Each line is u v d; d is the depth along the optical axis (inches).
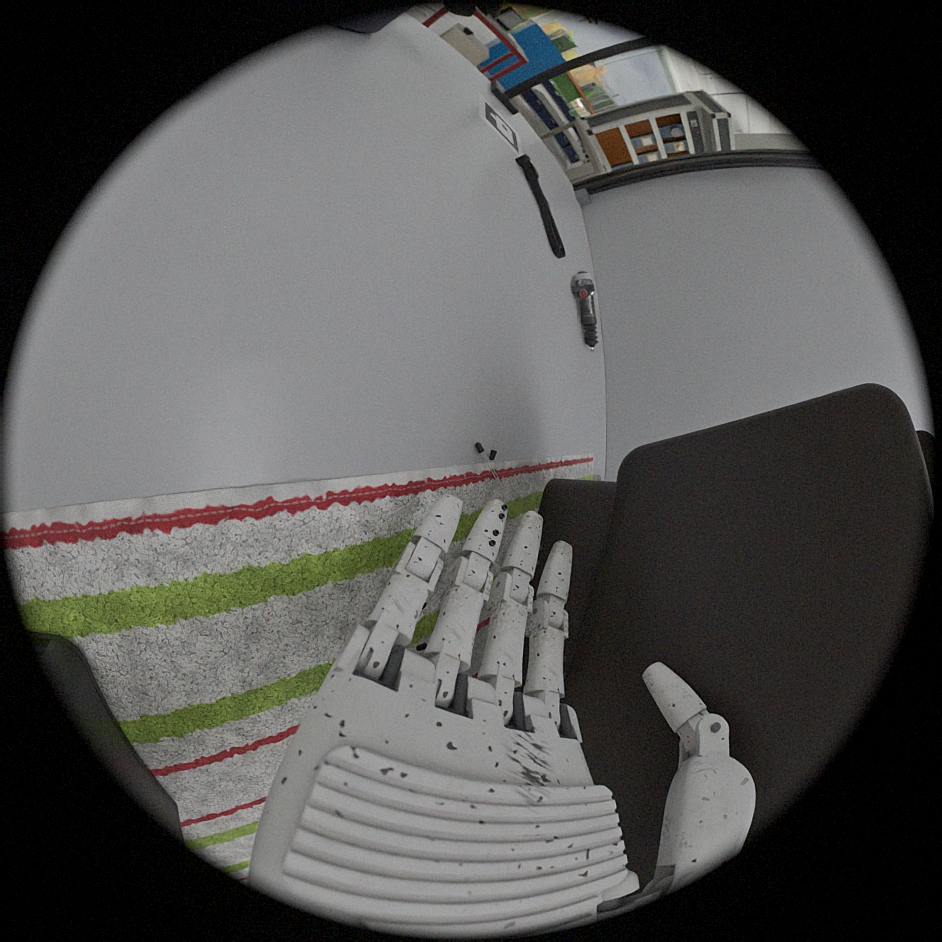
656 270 13.06
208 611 2.38
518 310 7.87
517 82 49.92
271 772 2.38
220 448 2.72
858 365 4.45
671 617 3.34
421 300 5.04
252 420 3.03
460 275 5.83
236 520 2.80
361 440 4.38
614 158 45.23
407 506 4.98
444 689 2.27
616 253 14.75
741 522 2.90
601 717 3.31
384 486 4.59
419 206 4.62
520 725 2.14
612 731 2.96
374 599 4.47
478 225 6.21
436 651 2.65
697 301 11.61
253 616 2.87
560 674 3.06
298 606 3.42
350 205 3.46
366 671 2.10
